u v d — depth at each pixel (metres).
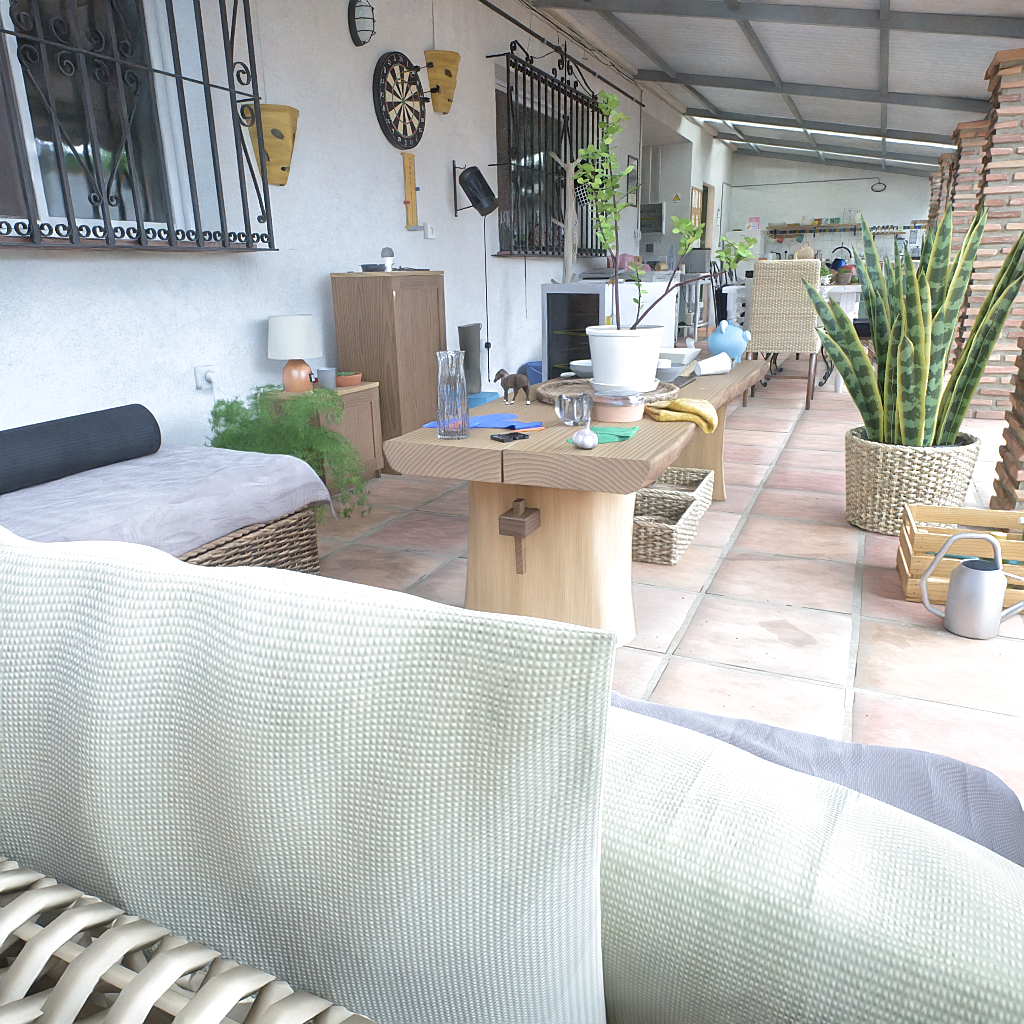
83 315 2.563
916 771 0.776
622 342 2.285
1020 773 1.456
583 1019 0.273
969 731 1.591
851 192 12.036
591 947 0.251
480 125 4.858
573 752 0.195
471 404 4.442
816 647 1.953
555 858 0.213
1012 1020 0.221
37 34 2.192
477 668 0.187
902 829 0.281
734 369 2.989
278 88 3.253
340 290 3.553
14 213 2.494
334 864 0.215
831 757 0.800
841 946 0.244
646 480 1.637
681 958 0.270
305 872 0.219
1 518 1.674
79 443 1.984
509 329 5.561
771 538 2.741
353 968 0.231
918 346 2.496
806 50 5.710
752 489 3.346
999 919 0.240
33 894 0.215
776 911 0.255
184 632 0.221
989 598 1.936
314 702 0.199
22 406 2.410
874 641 1.977
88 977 0.189
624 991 0.292
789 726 1.621
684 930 0.268
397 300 3.482
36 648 0.237
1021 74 4.189
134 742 0.224
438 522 2.997
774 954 0.253
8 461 1.833
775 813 0.283
